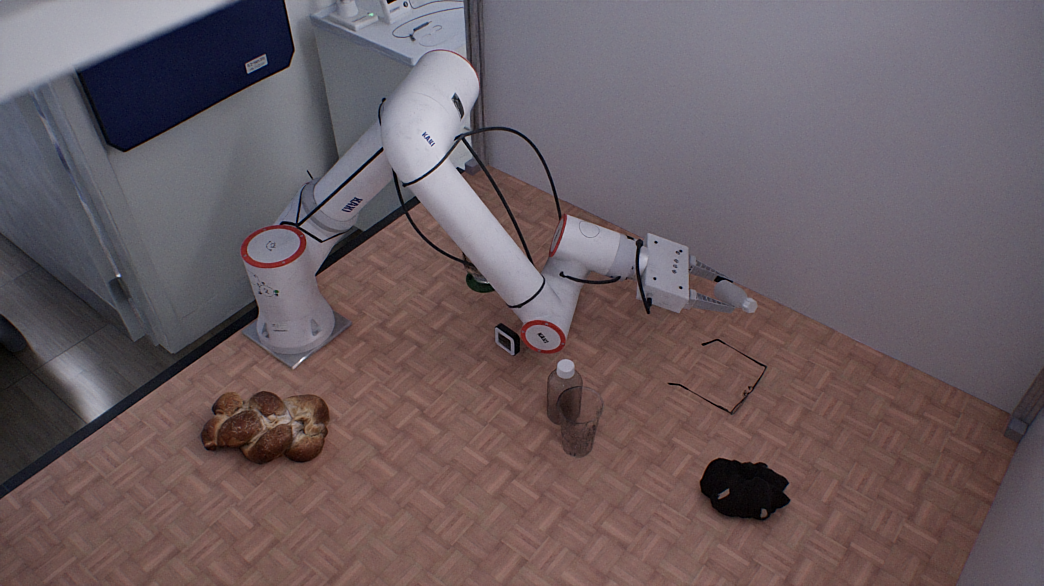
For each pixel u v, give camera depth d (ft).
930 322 4.867
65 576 4.156
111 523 4.369
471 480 4.558
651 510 4.422
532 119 6.043
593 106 5.592
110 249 7.601
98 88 6.433
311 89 8.385
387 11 7.558
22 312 8.901
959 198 4.324
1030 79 3.785
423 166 4.041
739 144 5.015
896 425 4.815
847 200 4.759
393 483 4.545
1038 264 4.253
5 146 7.473
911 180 4.439
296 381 5.062
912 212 4.541
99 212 7.295
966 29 3.838
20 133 6.930
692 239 5.708
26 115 6.655
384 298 5.576
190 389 5.018
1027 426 4.701
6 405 7.998
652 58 5.062
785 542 4.285
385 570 4.180
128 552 4.250
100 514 4.408
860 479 4.555
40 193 7.611
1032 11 3.624
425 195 4.131
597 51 5.303
